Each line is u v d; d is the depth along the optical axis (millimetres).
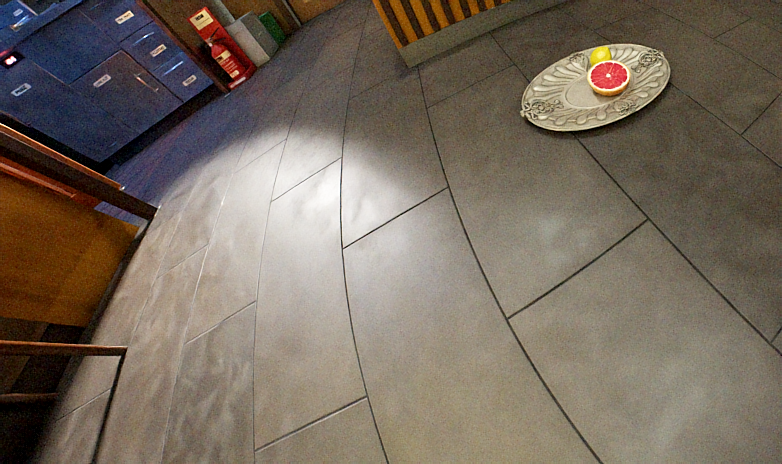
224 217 375
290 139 597
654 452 208
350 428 180
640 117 628
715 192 487
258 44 998
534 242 432
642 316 346
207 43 732
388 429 195
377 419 201
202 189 421
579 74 733
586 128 573
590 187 507
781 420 213
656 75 692
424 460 177
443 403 240
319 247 380
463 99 692
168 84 577
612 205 480
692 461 194
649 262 405
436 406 235
